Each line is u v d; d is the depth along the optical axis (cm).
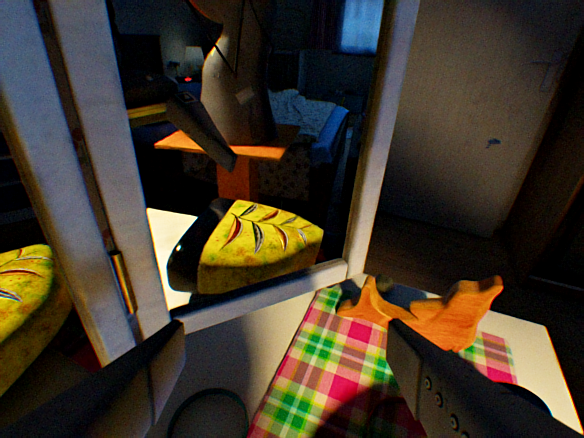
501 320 39.6
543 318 140.7
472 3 148.8
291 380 30.8
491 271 169.0
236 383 30.5
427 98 175.7
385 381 31.2
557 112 163.8
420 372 9.2
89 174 24.1
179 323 11.6
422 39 164.0
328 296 41.2
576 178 129.9
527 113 159.4
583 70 145.2
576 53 154.4
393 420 28.0
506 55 152.4
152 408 9.0
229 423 27.2
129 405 7.8
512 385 24.8
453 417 7.3
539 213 156.9
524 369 33.5
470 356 34.3
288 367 32.0
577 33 137.9
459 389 7.5
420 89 175.1
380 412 28.5
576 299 153.0
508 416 6.4
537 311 144.4
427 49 165.1
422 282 157.9
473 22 152.0
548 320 139.7
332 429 27.0
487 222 192.4
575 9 134.6
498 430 6.1
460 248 186.8
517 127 164.0
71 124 21.8
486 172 180.1
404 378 10.2
